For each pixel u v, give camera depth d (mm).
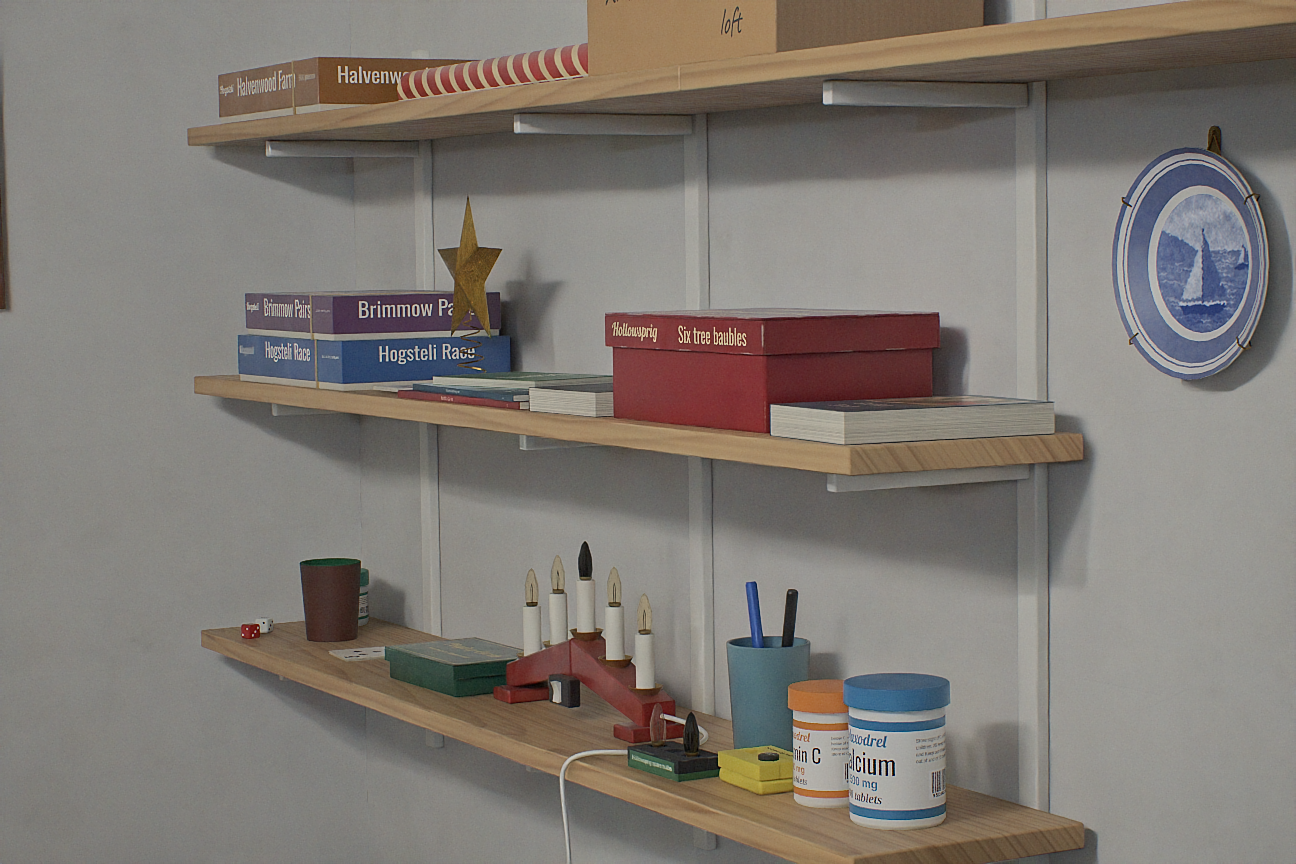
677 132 2438
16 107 2965
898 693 1963
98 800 3056
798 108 2313
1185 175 1851
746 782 2121
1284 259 1797
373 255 3126
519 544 2828
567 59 2349
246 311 2928
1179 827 1919
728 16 2000
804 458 1923
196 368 3084
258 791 3151
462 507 2947
